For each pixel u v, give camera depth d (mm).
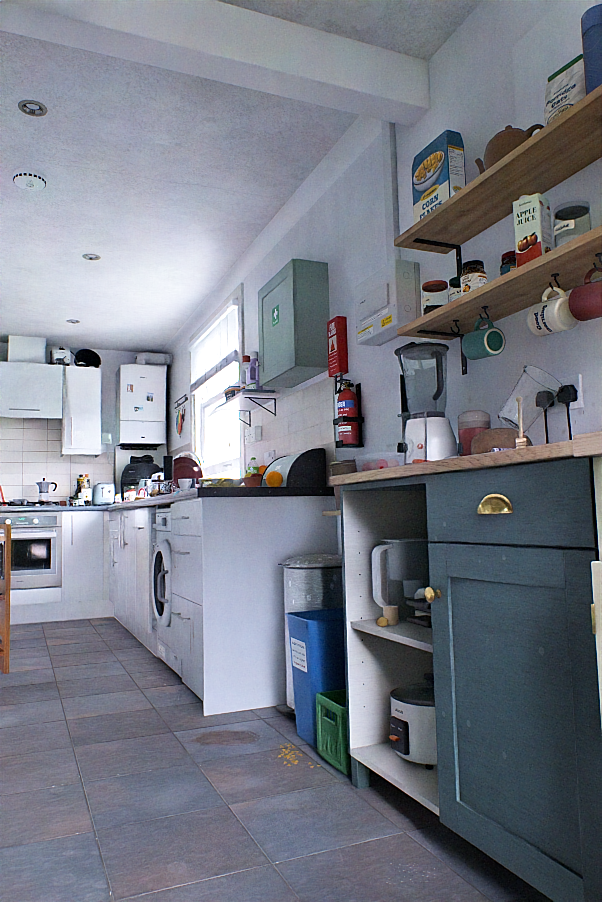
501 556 1320
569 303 1517
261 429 3900
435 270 2304
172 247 3934
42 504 5420
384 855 1538
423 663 2062
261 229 3719
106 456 6142
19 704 2901
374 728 1976
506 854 1292
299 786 1945
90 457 6087
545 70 1830
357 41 2250
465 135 2158
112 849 1596
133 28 1946
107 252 3983
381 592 2029
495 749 1339
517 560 1278
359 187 2831
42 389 5678
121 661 3742
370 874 1457
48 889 1427
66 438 5715
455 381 2190
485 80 2068
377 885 1413
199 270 4310
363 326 2559
